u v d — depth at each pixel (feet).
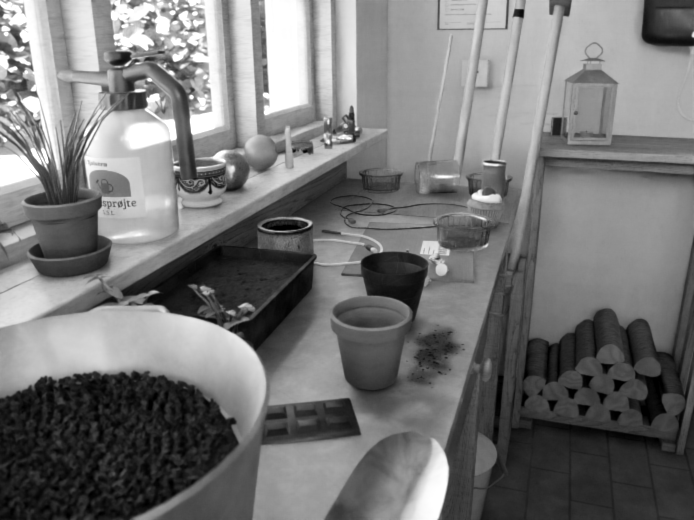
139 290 2.832
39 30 2.779
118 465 1.449
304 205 4.641
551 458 6.134
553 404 6.564
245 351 1.647
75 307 2.205
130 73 2.599
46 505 1.342
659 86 6.094
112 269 2.454
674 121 6.150
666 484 5.720
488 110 6.709
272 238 3.187
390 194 4.928
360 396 2.183
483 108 6.719
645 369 5.986
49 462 1.482
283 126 5.333
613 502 5.519
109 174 2.611
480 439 5.331
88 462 1.483
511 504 5.535
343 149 4.983
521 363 6.357
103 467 1.449
